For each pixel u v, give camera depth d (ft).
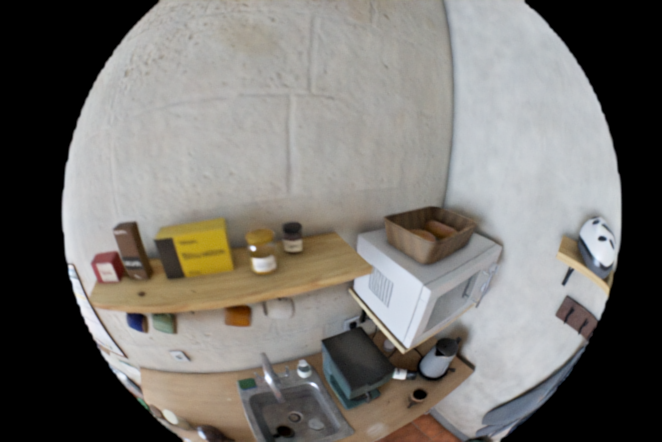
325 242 2.206
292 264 1.797
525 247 2.013
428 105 2.505
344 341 2.353
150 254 1.540
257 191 1.939
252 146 1.780
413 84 2.299
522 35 1.123
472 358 2.672
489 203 2.514
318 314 2.818
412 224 2.506
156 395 1.146
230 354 2.371
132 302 0.930
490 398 1.972
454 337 3.132
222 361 2.342
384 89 2.155
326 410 2.226
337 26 1.646
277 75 1.633
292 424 2.030
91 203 0.956
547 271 1.663
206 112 1.470
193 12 0.887
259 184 1.926
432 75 2.381
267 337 2.567
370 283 2.372
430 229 2.397
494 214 2.455
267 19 1.330
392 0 1.698
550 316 1.473
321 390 2.418
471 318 2.822
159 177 1.427
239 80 1.495
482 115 2.332
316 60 1.731
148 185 1.382
